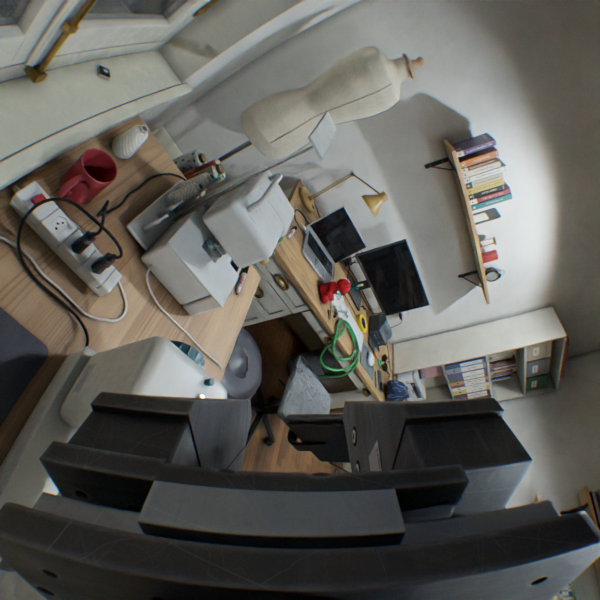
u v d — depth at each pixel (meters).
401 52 1.256
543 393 2.407
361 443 0.108
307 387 1.797
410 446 0.061
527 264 1.921
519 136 1.395
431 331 2.534
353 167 1.724
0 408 0.367
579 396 2.196
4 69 0.383
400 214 1.875
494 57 1.169
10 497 0.289
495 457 0.054
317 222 1.656
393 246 1.788
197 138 1.733
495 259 1.819
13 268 0.437
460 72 1.259
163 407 0.066
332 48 1.299
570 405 2.196
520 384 2.548
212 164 1.044
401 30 1.185
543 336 1.980
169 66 0.872
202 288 0.706
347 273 2.097
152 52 0.809
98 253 0.557
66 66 0.539
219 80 1.392
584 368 2.320
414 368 2.406
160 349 0.363
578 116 1.233
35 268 0.473
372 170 1.716
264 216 0.698
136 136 0.645
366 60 0.952
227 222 0.640
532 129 1.351
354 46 1.276
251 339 1.503
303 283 1.472
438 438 0.061
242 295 1.012
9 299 0.422
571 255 1.791
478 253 1.709
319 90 1.075
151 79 0.787
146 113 1.012
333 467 2.765
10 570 0.253
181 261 0.663
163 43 0.811
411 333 2.590
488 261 1.840
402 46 1.235
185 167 1.132
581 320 2.148
